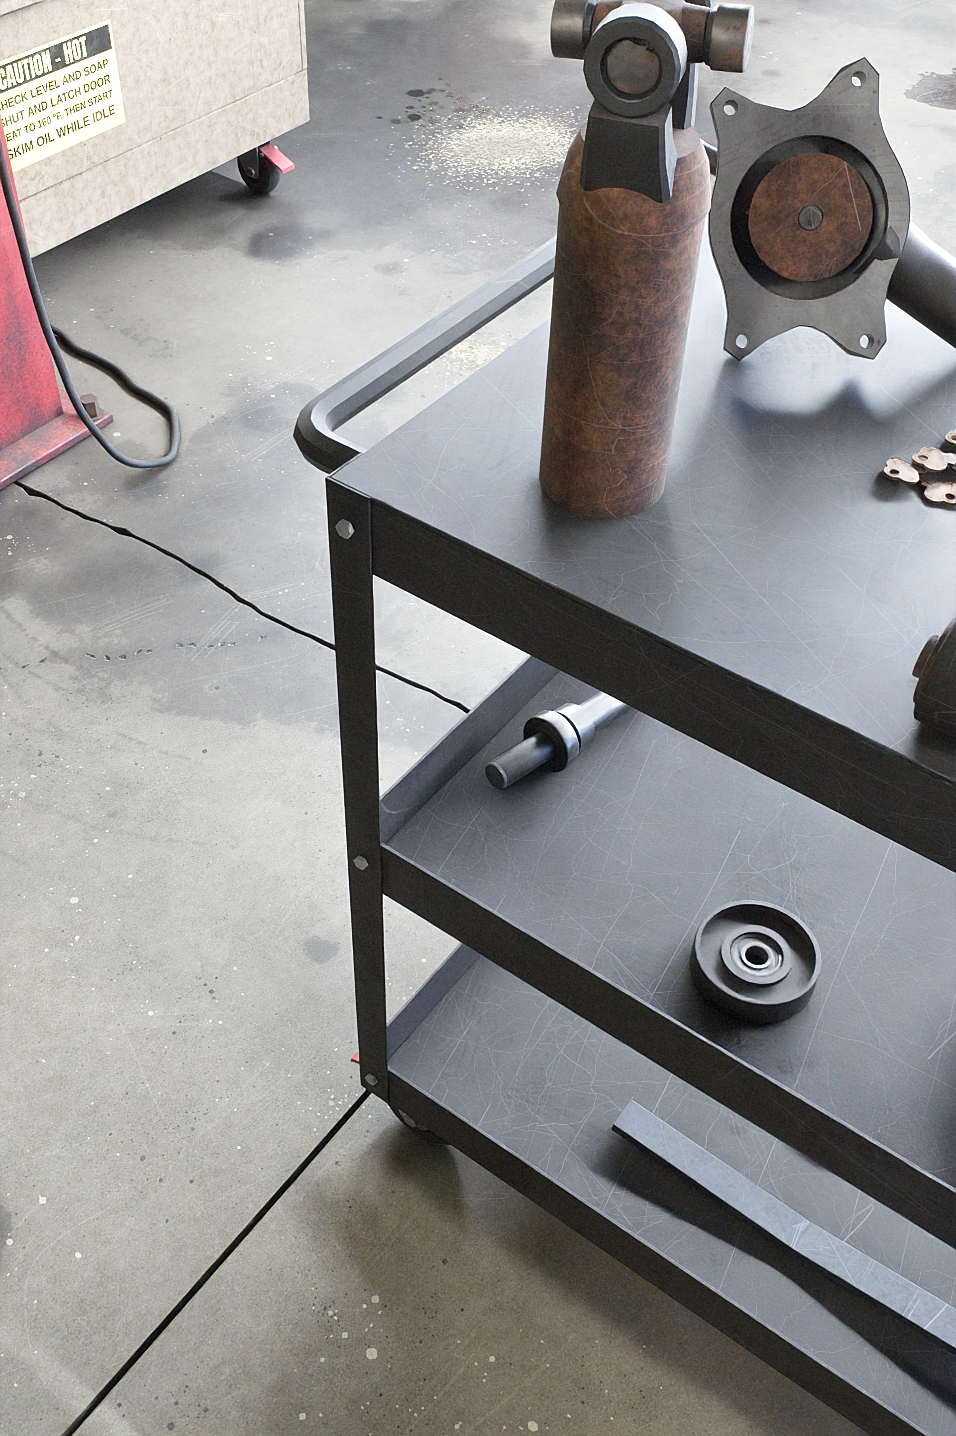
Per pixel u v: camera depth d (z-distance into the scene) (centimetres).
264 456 227.7
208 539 212.8
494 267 272.4
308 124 313.5
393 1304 134.8
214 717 187.3
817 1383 116.2
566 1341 133.0
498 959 107.0
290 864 170.8
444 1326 133.6
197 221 281.0
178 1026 154.9
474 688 192.7
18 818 174.3
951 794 70.5
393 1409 128.3
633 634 77.5
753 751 77.2
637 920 110.4
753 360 95.9
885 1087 101.1
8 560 207.9
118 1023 154.9
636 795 119.4
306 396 239.9
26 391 222.6
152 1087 149.7
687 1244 126.3
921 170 307.9
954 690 68.2
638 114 65.3
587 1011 103.6
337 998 158.1
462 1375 130.5
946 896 113.1
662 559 81.0
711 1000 104.8
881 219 92.4
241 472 224.6
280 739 185.0
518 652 198.0
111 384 240.4
